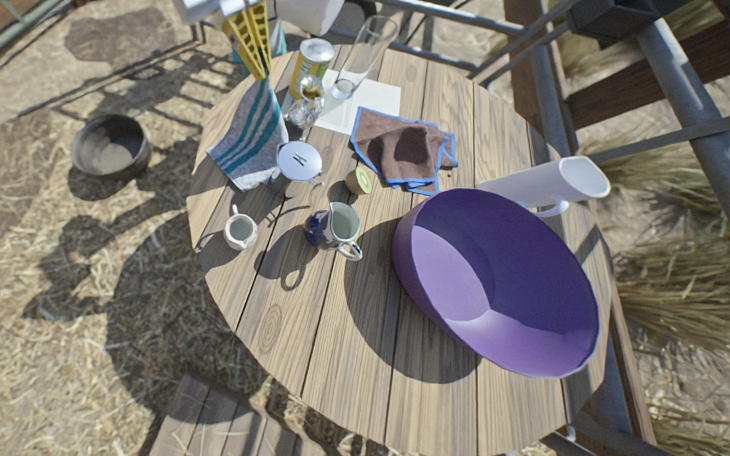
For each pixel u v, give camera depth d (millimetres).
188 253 912
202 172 386
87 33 1473
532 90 823
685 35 1322
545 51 741
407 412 261
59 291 846
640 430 390
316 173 276
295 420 708
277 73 490
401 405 263
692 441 610
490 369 279
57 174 1048
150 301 838
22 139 1122
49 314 815
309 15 516
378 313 302
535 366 230
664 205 1041
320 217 270
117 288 854
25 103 1221
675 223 1006
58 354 766
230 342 790
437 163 389
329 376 273
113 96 1253
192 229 345
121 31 1489
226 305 303
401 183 382
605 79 645
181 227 956
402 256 277
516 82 901
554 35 727
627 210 1027
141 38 1463
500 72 879
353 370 276
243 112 317
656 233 985
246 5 191
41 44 1422
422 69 504
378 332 293
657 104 1308
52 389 728
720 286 726
